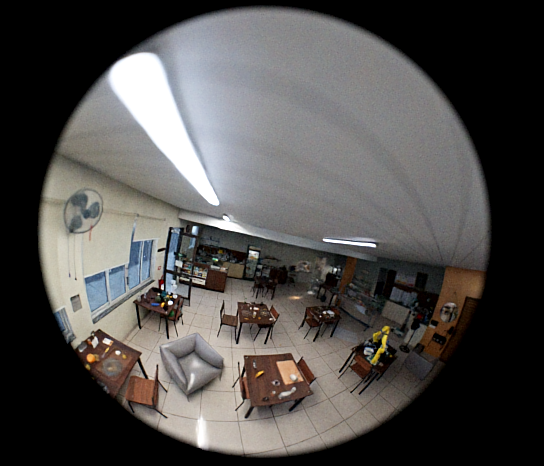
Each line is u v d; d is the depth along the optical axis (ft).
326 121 0.621
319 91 0.422
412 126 0.309
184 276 9.749
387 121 0.399
